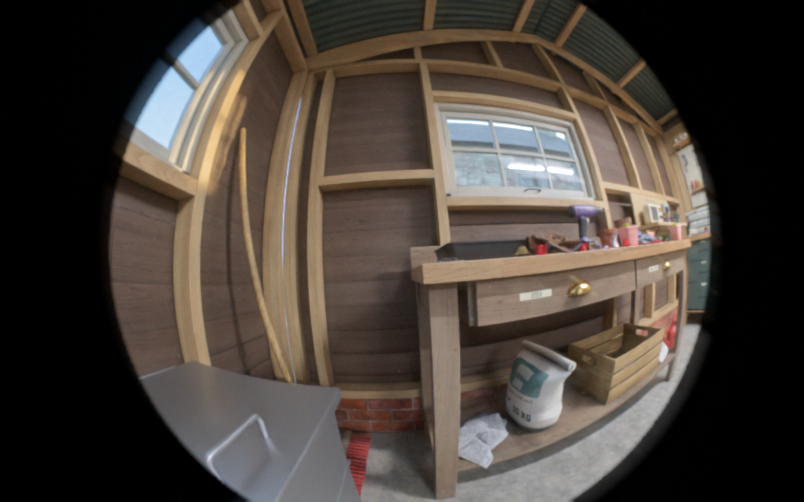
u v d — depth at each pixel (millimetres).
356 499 290
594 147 1319
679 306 605
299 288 1117
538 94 1355
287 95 1107
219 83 480
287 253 1046
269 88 910
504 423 670
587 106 1383
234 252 781
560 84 1274
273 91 959
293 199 1089
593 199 1218
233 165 737
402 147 1237
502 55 1403
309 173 1199
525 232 1209
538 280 539
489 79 1338
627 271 555
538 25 1219
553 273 543
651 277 559
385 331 1117
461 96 1192
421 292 894
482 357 1123
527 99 1336
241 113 720
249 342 790
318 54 1161
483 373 1094
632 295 1045
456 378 524
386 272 1159
